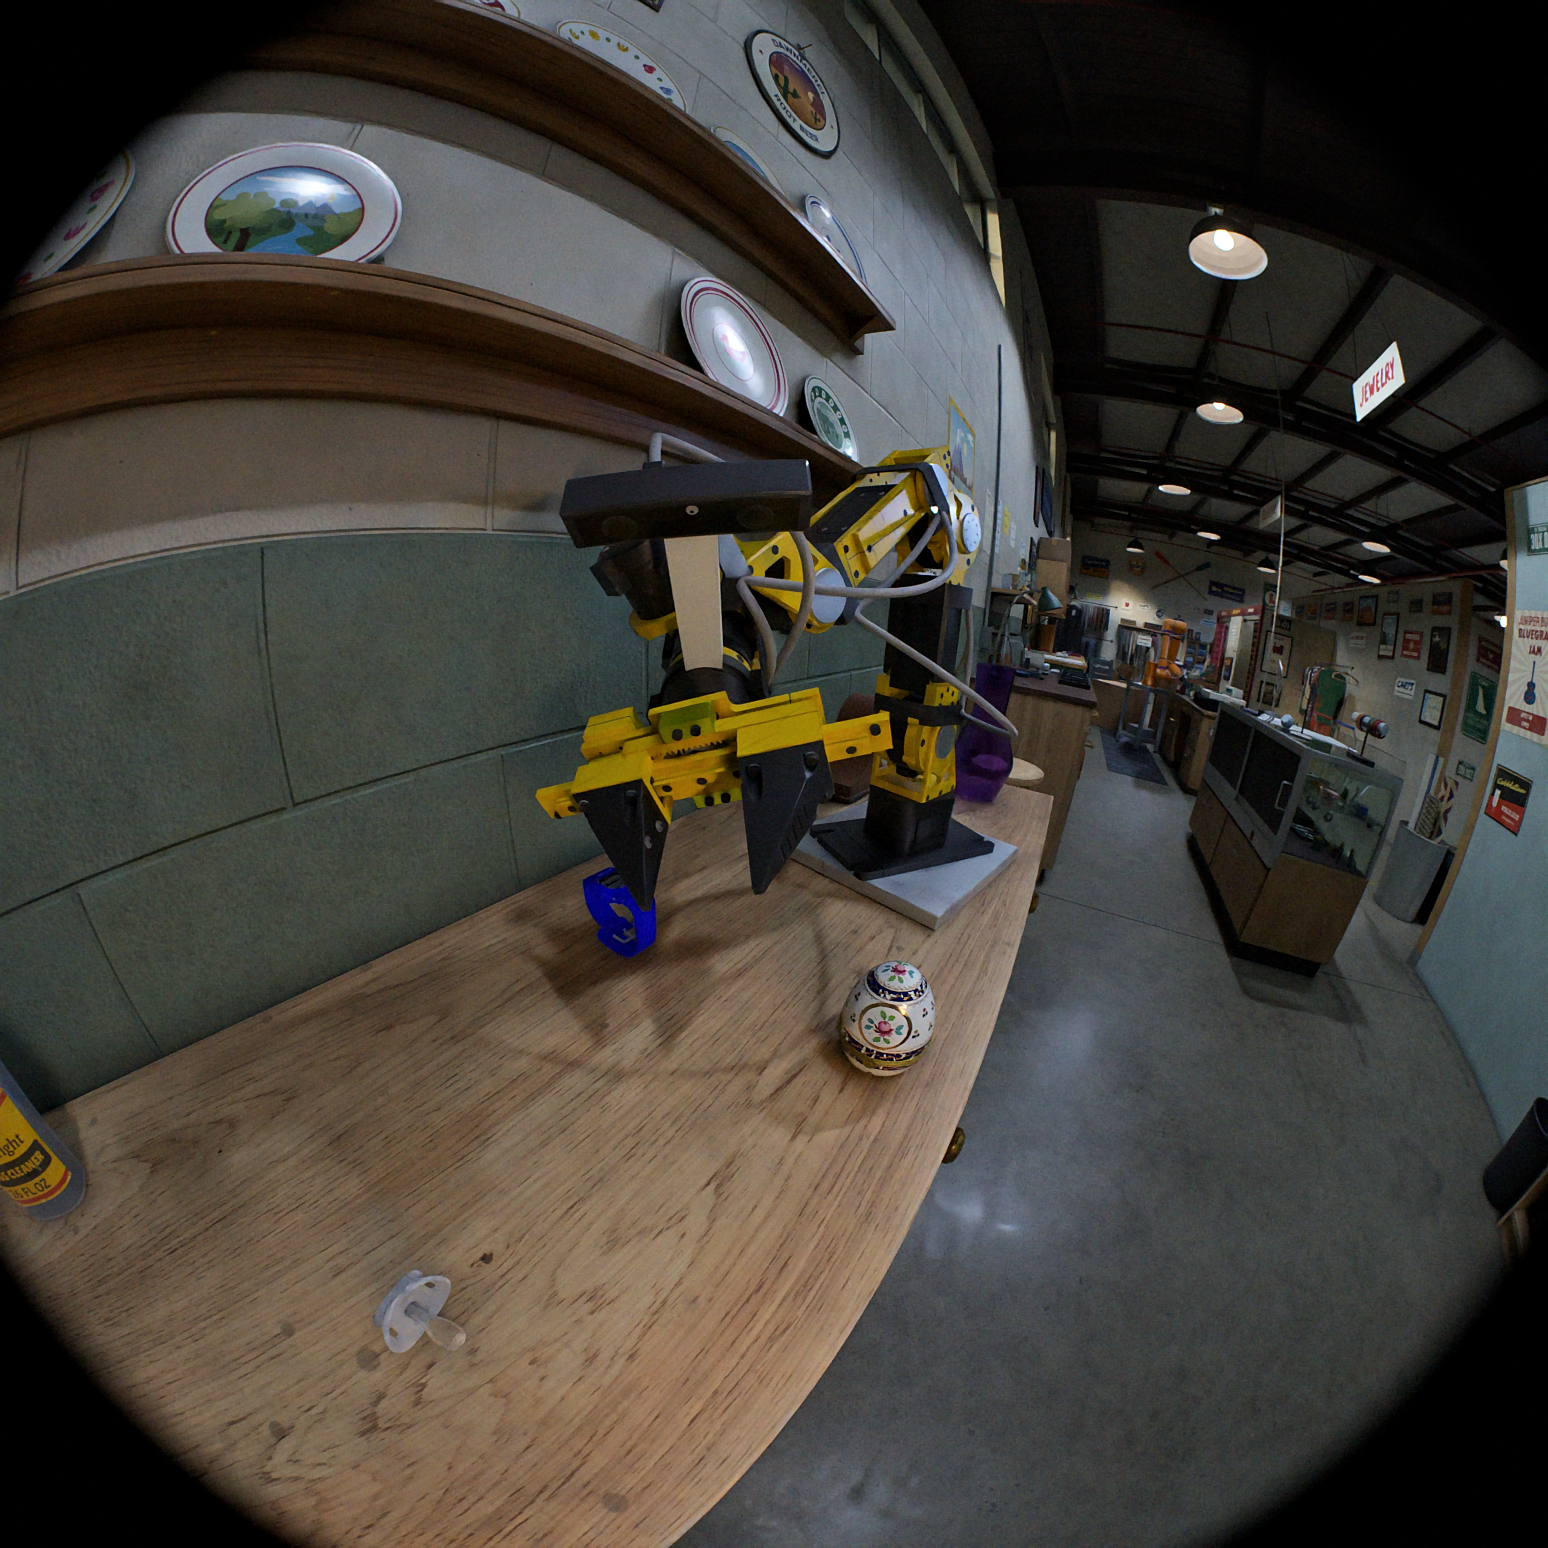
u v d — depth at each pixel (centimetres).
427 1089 27.1
